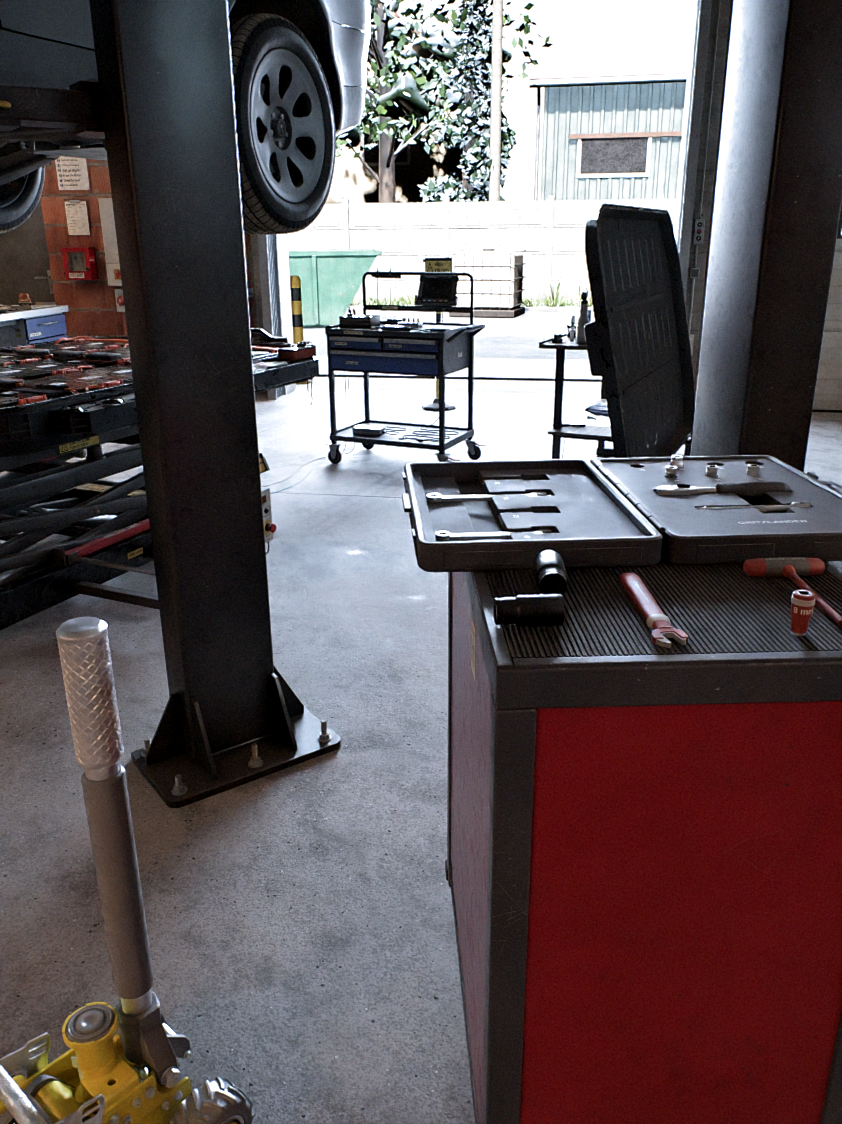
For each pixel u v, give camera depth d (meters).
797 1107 1.110
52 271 8.408
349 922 1.926
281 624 3.411
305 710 2.745
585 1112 1.099
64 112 2.035
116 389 3.171
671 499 1.300
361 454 6.062
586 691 0.895
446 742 2.607
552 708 0.906
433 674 3.012
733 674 0.895
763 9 1.708
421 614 3.490
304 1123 1.490
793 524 1.184
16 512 4.076
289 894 2.009
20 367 3.724
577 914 0.996
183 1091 1.418
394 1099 1.530
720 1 6.730
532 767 0.924
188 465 2.238
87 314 8.488
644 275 5.214
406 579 3.847
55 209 8.203
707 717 0.917
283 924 1.922
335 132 3.824
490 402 7.911
